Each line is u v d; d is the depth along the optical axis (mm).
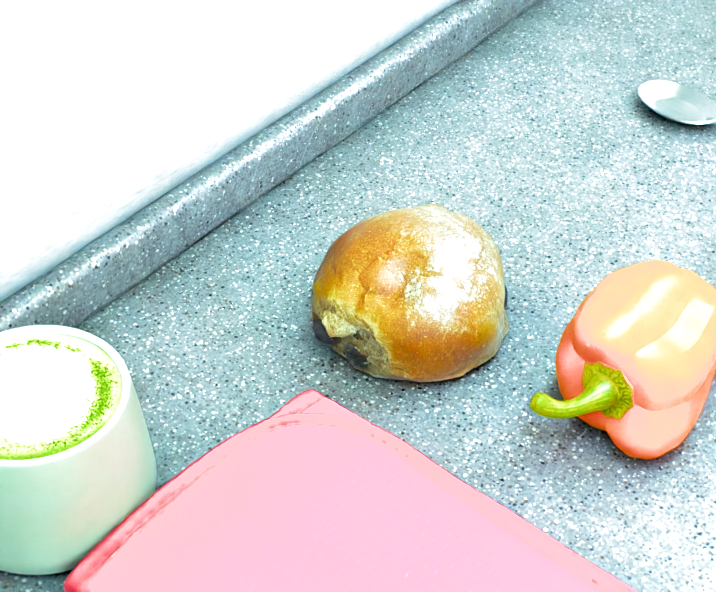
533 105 872
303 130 797
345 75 834
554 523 621
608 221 785
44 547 574
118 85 677
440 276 661
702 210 795
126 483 583
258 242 764
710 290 641
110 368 592
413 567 562
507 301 714
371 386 683
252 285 737
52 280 686
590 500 632
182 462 643
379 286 665
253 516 581
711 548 612
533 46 924
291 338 707
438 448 653
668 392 616
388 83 849
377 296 666
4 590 587
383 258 669
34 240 677
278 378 686
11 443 559
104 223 714
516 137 845
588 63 910
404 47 856
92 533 580
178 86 714
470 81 891
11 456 554
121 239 712
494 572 560
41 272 692
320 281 686
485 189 805
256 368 691
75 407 574
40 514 563
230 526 578
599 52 920
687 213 792
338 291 673
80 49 645
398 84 859
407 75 863
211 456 608
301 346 703
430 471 603
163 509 586
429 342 660
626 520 623
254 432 617
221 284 737
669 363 612
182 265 748
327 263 690
